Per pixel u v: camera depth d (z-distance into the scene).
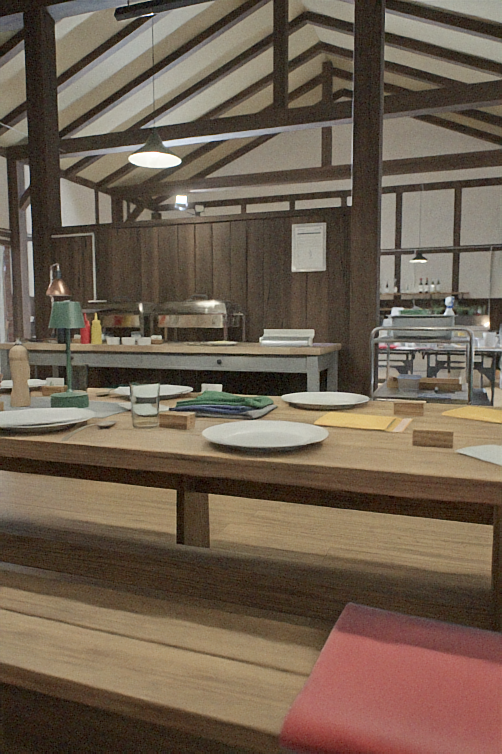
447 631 0.954
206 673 0.890
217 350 3.444
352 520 2.850
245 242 4.074
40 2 4.417
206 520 2.346
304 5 8.117
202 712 0.801
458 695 0.790
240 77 9.285
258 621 1.043
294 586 1.452
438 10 6.786
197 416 1.514
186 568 1.557
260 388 4.138
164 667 0.905
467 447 1.099
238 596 1.510
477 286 10.777
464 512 1.890
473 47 7.335
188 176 12.182
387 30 7.842
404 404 1.533
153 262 4.345
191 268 4.239
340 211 3.812
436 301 11.056
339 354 3.915
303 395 1.817
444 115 10.253
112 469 2.211
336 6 7.748
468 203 10.698
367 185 3.707
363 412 1.584
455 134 10.666
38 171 4.581
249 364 3.421
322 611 1.432
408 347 5.662
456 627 0.969
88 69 7.478
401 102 6.649
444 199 10.836
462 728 0.724
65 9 4.449
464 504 1.769
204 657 0.932
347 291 3.856
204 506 2.322
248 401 1.479
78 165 9.823
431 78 8.653
